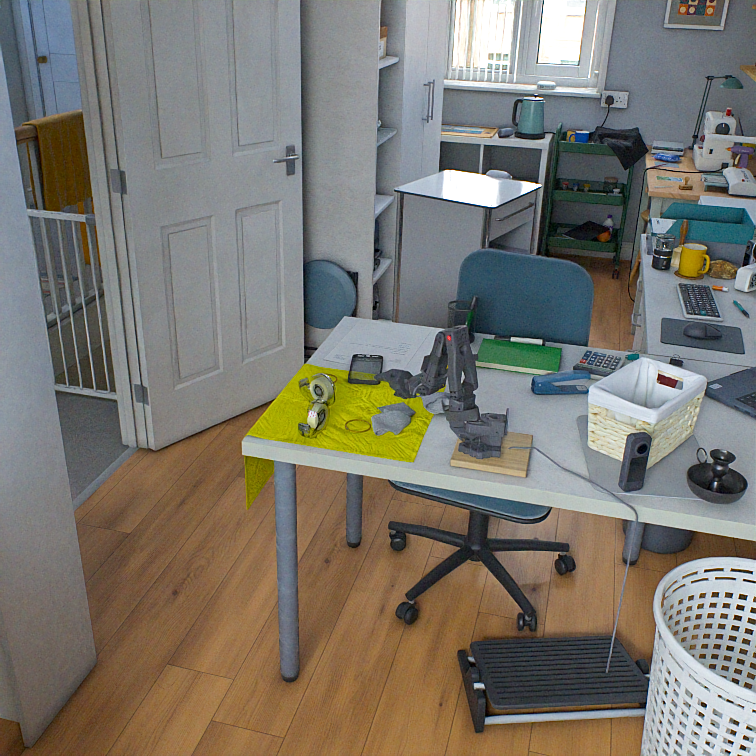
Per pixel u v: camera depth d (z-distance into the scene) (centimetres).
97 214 280.2
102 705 207.7
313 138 341.4
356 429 185.4
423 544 269.3
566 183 516.2
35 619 190.5
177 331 304.4
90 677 215.7
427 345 227.9
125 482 296.1
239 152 300.6
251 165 305.8
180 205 288.2
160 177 278.8
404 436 183.3
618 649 219.6
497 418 173.8
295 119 314.7
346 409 193.6
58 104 594.9
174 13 264.3
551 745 200.9
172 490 292.5
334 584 250.7
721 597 180.1
